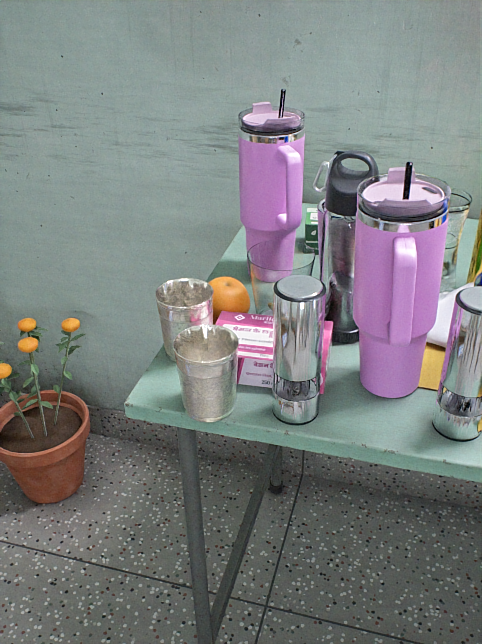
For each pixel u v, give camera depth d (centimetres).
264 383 77.8
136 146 131.7
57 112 132.3
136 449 177.1
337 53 111.8
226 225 135.9
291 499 161.5
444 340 82.7
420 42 107.4
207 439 171.1
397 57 109.5
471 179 117.1
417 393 76.8
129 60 122.4
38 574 144.4
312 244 106.2
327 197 77.0
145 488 165.2
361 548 149.0
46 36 124.3
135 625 133.9
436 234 63.6
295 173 85.0
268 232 93.7
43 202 145.3
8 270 159.3
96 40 122.0
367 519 155.9
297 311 64.1
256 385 78.3
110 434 180.7
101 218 143.5
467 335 62.8
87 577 143.6
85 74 126.3
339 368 81.2
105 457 174.7
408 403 75.3
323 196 126.6
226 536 152.3
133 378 167.6
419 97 112.0
